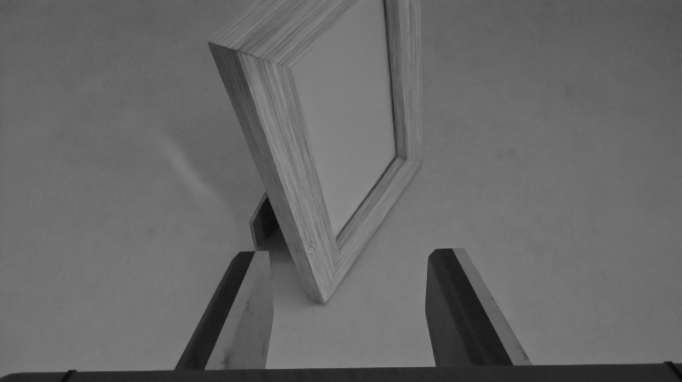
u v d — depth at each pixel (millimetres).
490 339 87
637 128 429
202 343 87
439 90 452
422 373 62
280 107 218
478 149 414
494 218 376
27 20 498
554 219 376
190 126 423
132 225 368
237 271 114
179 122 425
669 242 367
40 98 439
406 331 326
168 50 477
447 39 492
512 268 353
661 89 457
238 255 123
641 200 387
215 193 385
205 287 341
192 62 468
